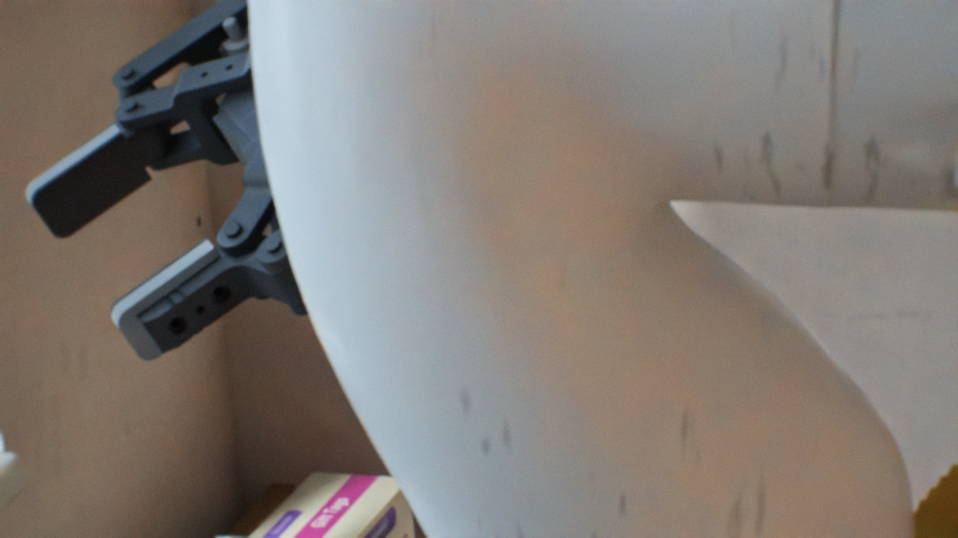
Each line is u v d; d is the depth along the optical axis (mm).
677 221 431
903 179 394
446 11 378
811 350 429
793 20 375
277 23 387
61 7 1280
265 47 390
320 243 386
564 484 386
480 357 379
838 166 393
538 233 382
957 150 385
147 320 751
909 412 1416
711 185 402
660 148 393
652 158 396
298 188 386
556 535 392
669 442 391
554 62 382
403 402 389
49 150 1269
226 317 1508
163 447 1423
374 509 1405
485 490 391
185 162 832
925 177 393
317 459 1522
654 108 387
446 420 386
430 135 376
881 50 376
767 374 411
